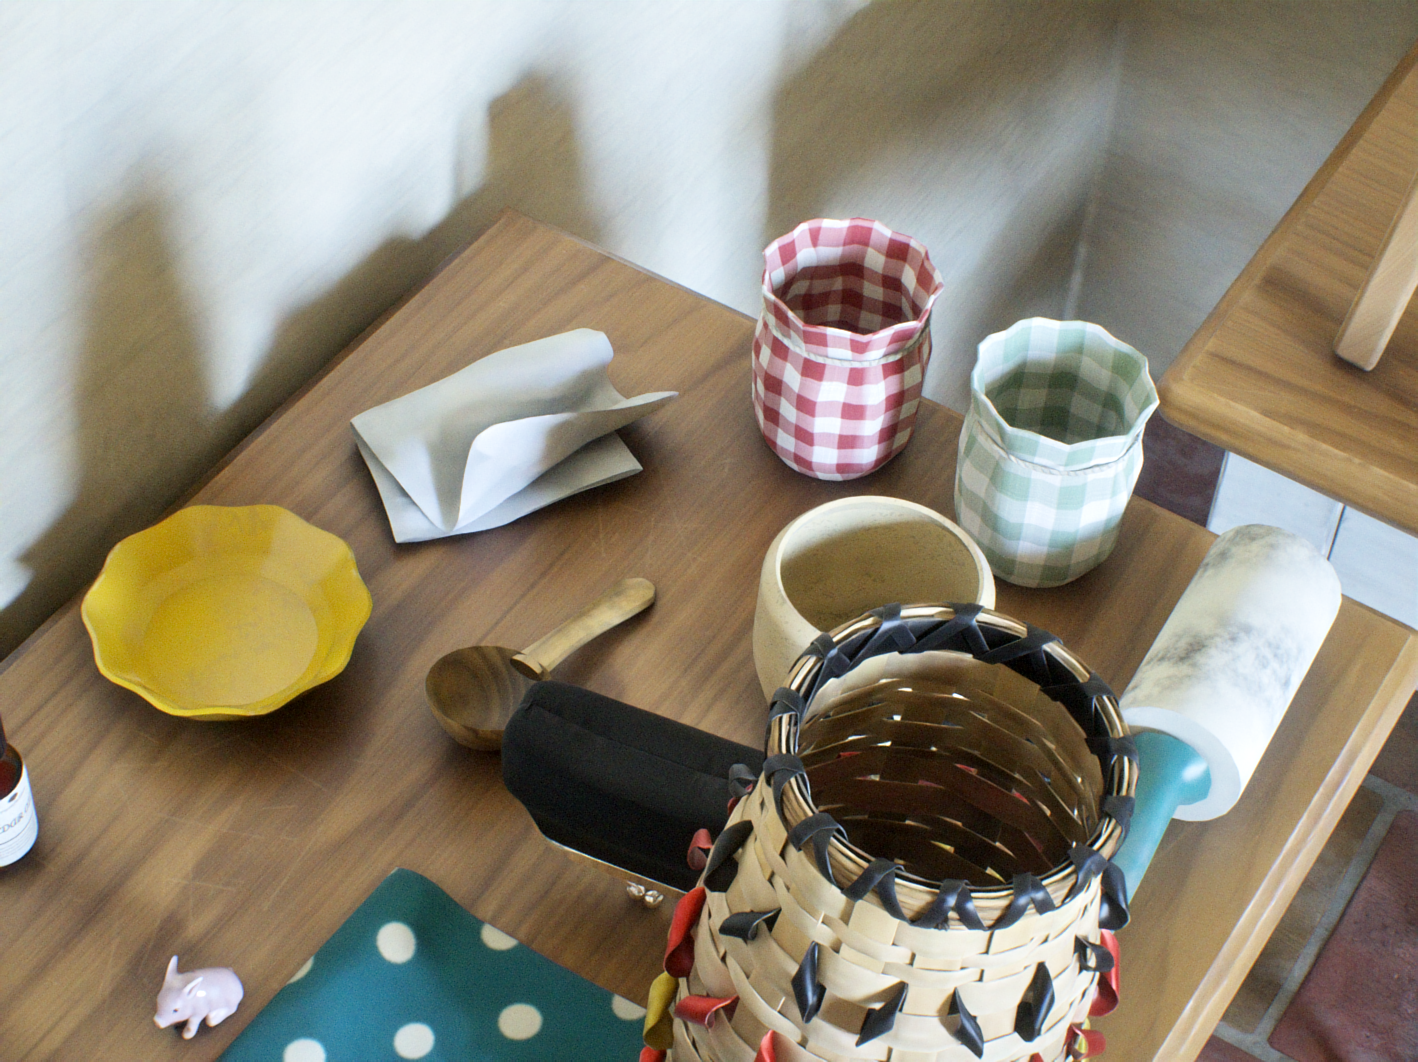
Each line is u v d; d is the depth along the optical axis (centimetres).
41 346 91.7
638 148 126.8
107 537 100.8
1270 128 183.7
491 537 99.5
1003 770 72.6
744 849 68.1
